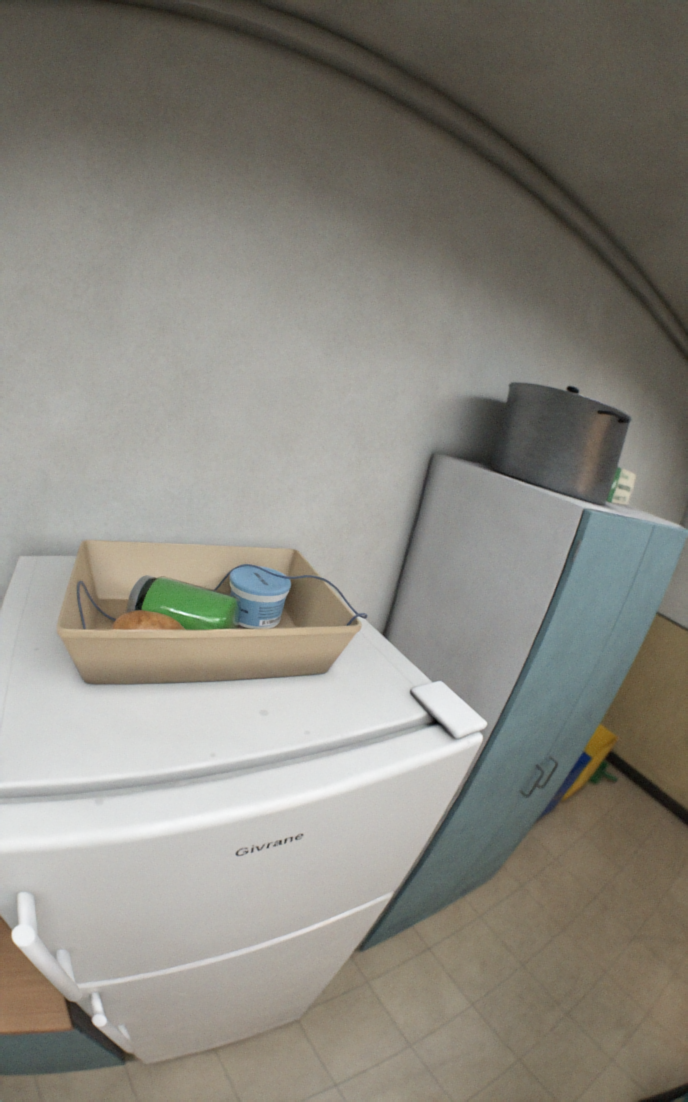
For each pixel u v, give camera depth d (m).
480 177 0.833
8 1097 0.434
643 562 0.970
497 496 0.917
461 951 1.396
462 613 1.007
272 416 0.868
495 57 0.483
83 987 0.378
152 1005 0.489
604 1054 0.821
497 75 0.536
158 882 0.341
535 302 1.073
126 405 0.722
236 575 0.653
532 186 0.876
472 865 1.386
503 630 0.900
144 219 0.594
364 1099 0.762
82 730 0.386
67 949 0.326
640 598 1.062
